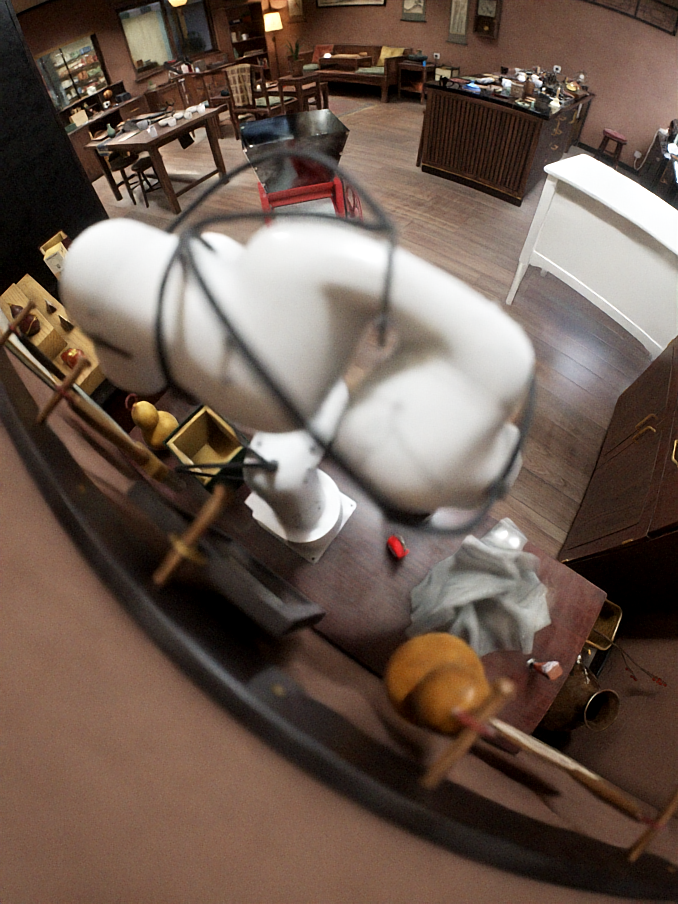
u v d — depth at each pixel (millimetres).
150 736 91
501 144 1996
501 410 173
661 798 414
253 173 2730
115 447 746
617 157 2783
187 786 79
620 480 1064
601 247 1213
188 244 131
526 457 1516
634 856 99
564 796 298
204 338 166
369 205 158
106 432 333
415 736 302
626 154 2865
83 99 2495
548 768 466
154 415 618
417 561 600
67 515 185
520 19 2107
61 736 61
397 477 172
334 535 613
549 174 1136
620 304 1322
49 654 87
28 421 235
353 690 351
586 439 1538
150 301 163
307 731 146
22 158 713
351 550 613
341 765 132
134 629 156
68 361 654
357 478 144
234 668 166
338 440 199
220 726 129
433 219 2262
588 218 1166
